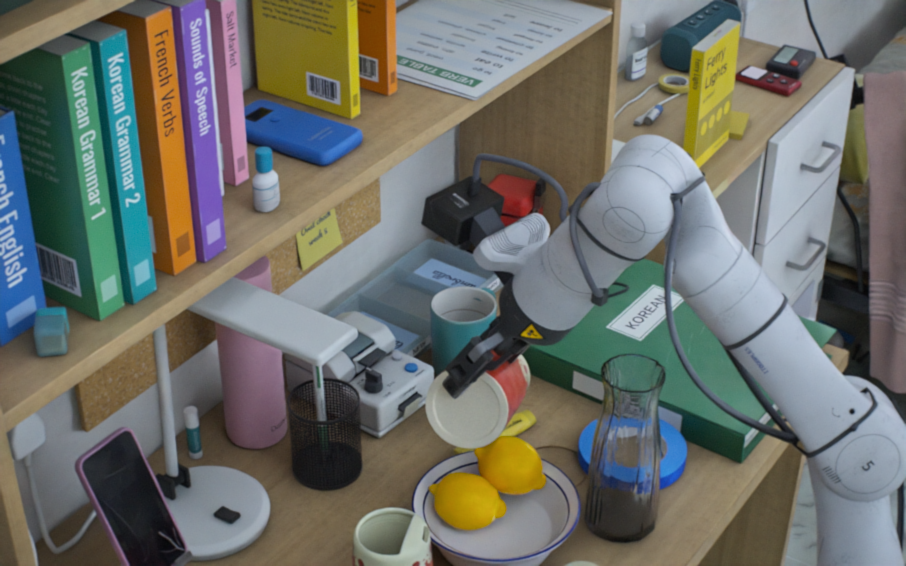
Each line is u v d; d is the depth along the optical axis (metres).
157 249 1.313
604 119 1.918
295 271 1.827
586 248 1.271
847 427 1.270
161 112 1.232
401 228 2.045
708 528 1.606
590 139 1.946
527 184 1.992
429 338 1.878
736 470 1.687
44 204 1.226
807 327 1.852
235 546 1.567
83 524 1.612
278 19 1.566
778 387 1.270
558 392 1.813
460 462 1.635
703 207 1.259
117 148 1.198
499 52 1.710
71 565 1.557
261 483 1.672
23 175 1.186
